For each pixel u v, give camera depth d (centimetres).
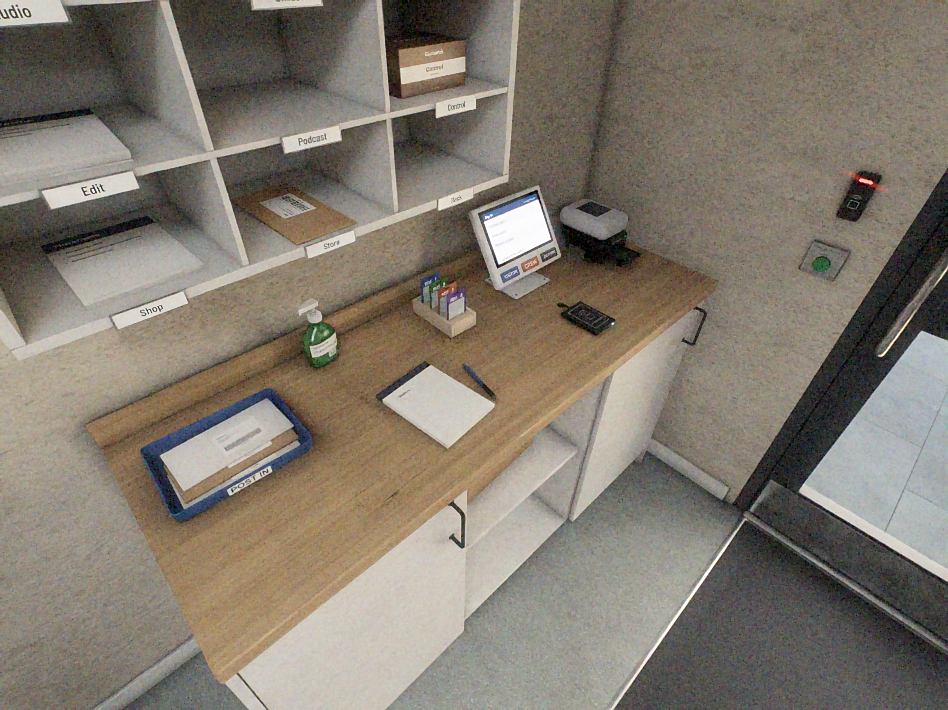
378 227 83.7
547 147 152.0
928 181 112.6
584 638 156.8
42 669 116.2
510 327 130.0
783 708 143.5
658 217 164.0
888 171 116.8
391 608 103.7
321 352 113.8
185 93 57.0
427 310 128.5
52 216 76.4
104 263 69.4
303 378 113.6
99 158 55.7
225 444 96.8
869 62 111.0
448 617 132.2
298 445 98.1
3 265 69.6
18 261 70.5
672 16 135.2
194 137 61.5
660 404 183.0
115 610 122.7
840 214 125.5
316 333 111.2
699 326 154.0
